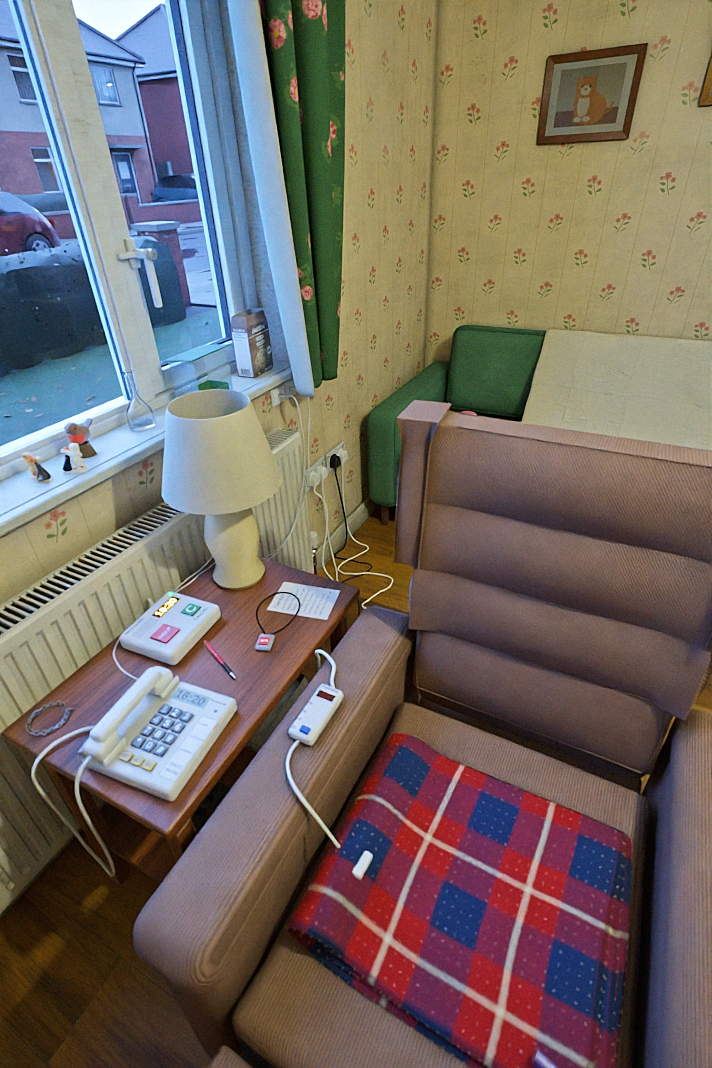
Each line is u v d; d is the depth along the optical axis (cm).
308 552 201.5
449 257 263.3
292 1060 73.4
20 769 112.6
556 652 101.0
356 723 101.1
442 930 83.1
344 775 102.4
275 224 144.5
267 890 80.2
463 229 254.4
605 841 93.2
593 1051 71.8
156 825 86.6
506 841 93.4
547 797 101.1
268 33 127.9
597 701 102.1
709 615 86.1
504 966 79.3
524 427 95.9
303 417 200.0
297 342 160.4
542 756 108.3
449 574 107.6
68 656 117.2
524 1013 75.1
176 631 116.6
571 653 99.6
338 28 144.1
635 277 232.8
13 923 129.5
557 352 233.0
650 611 90.8
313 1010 77.2
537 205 236.2
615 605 93.0
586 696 102.7
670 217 217.7
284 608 127.8
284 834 84.2
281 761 93.3
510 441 91.6
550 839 93.5
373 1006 77.3
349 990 78.8
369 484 250.1
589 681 102.1
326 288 165.9
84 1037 112.2
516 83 219.3
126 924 128.2
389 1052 73.4
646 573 88.6
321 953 81.7
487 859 91.2
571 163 223.7
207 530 126.8
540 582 97.3
